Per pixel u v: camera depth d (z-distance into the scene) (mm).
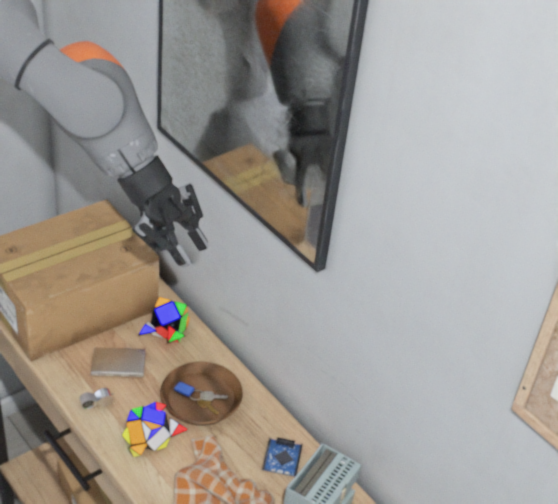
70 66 1457
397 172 1391
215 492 1657
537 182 1194
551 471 1359
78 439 1857
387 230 1455
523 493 1424
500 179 1240
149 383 1875
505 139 1210
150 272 1938
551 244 1211
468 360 1415
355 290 1574
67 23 2047
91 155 1555
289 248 1683
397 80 1324
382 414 1639
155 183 1568
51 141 2336
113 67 1514
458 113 1257
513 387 1360
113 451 1753
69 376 1870
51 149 2350
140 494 1693
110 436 1777
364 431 1702
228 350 1956
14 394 2757
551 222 1199
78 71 1459
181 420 1808
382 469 1700
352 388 1684
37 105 2252
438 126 1293
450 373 1458
